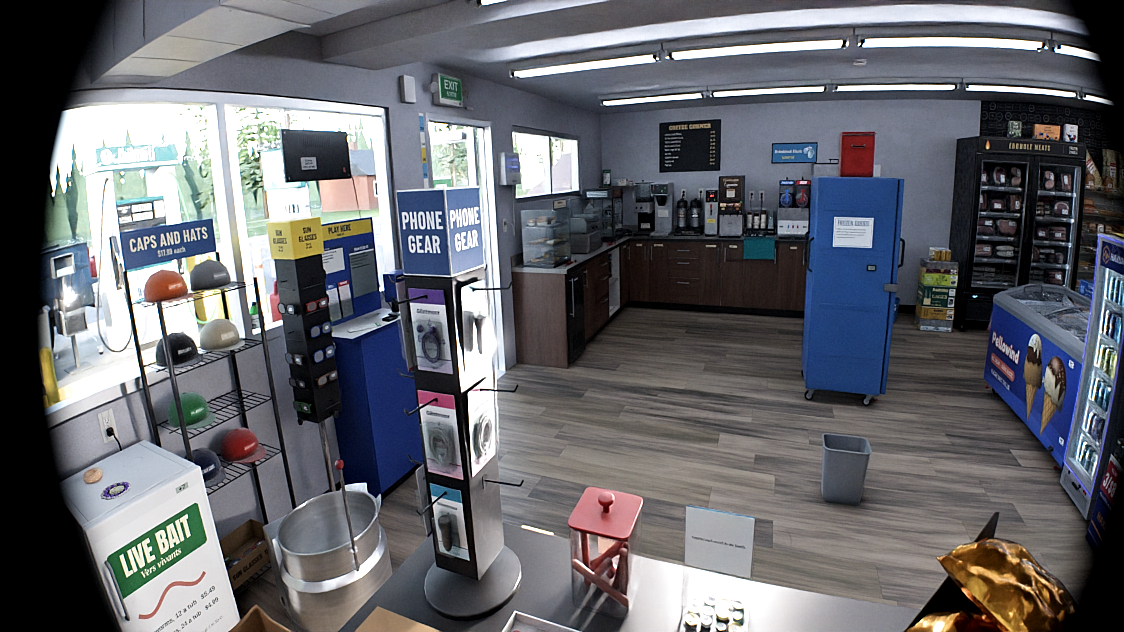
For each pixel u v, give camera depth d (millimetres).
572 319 5057
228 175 2298
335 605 1783
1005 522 2498
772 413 3974
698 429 3780
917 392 4172
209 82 2135
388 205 3421
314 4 1330
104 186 4954
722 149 6960
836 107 6320
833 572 2338
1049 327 3035
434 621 944
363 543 1872
